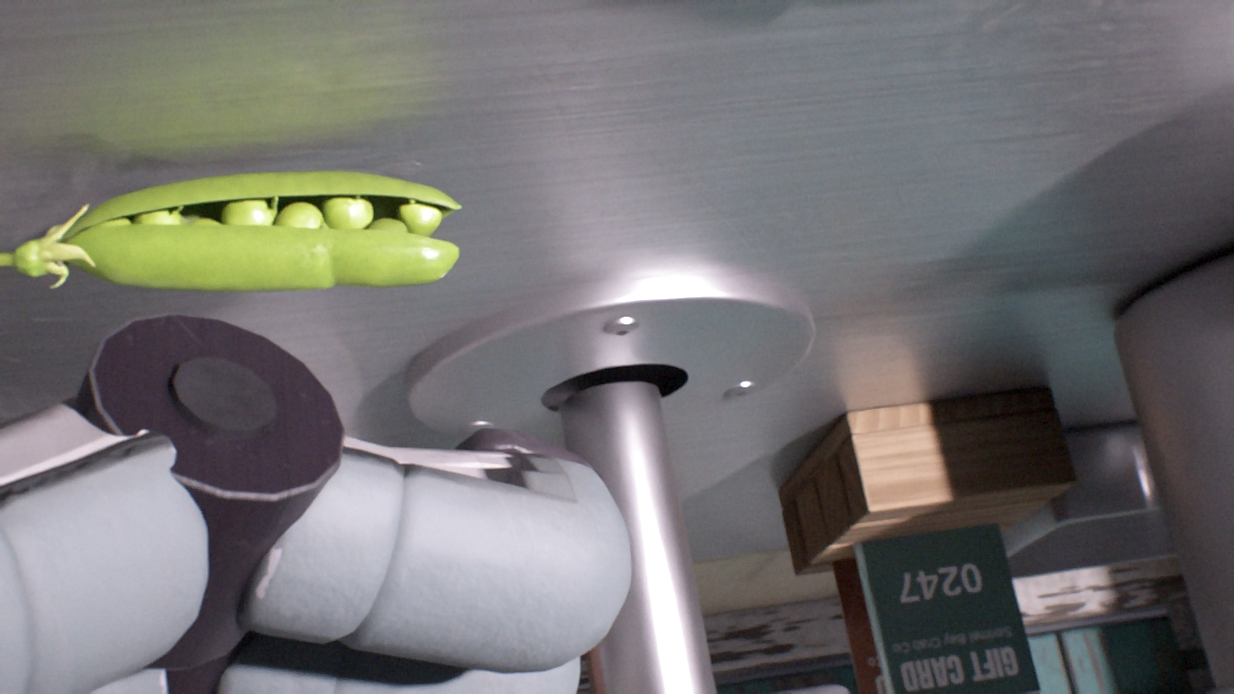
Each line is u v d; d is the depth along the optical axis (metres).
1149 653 0.895
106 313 0.331
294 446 0.083
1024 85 0.300
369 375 0.395
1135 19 0.282
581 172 0.304
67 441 0.077
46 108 0.250
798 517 0.573
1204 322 0.410
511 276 0.349
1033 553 0.680
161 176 0.278
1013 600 0.538
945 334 0.442
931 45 0.279
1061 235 0.382
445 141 0.283
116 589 0.074
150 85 0.248
